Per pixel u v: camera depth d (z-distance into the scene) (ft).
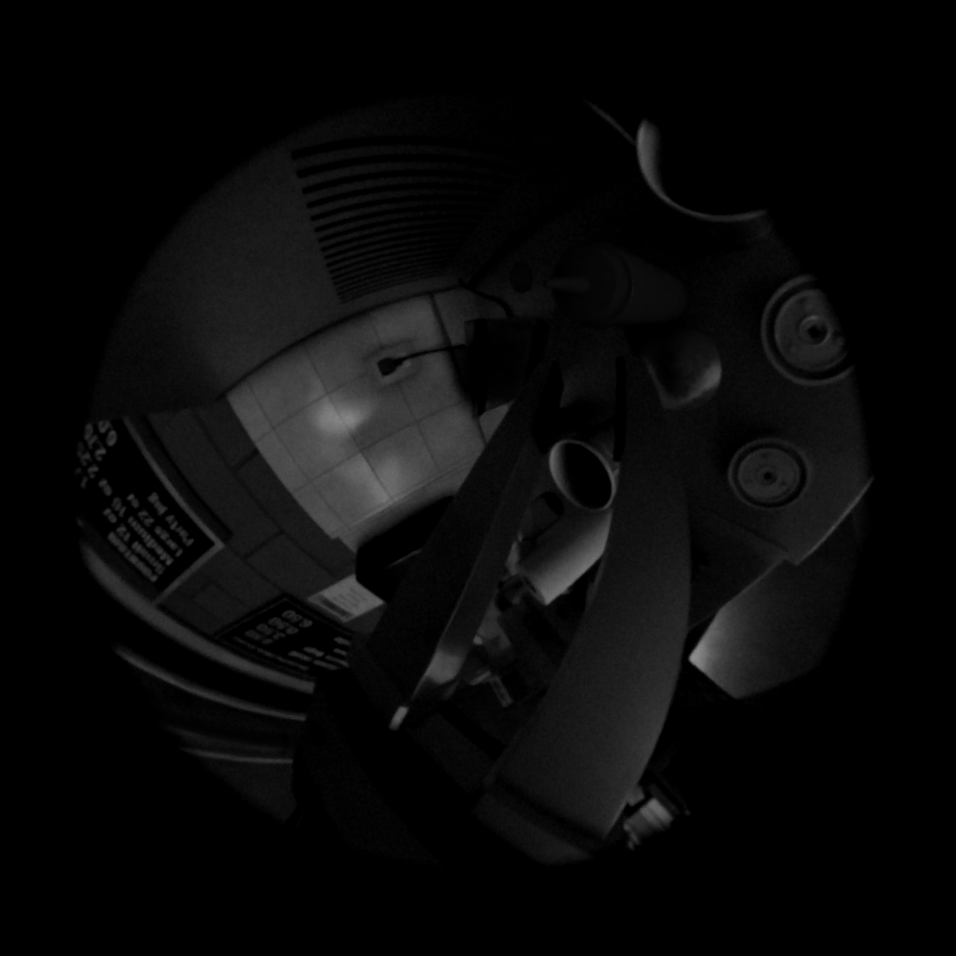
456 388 1.527
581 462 0.814
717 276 0.194
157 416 0.461
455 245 0.603
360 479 1.457
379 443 1.427
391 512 1.682
